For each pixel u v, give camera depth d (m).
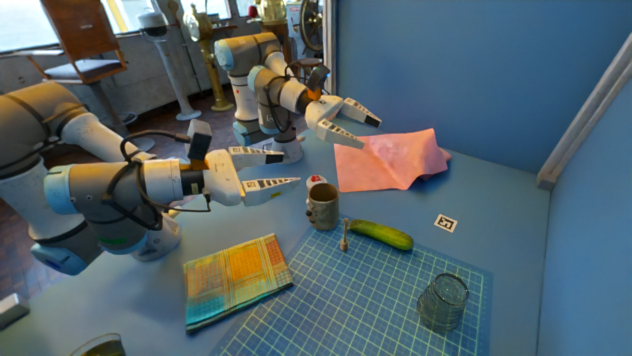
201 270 0.591
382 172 0.867
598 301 0.356
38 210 0.405
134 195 0.322
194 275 0.580
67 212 0.300
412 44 0.872
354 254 0.624
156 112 3.620
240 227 0.712
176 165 0.347
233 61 0.665
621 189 0.422
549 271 0.544
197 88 4.052
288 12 3.695
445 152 0.898
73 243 0.453
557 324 0.427
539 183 0.782
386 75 0.986
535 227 0.670
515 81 0.751
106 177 0.307
